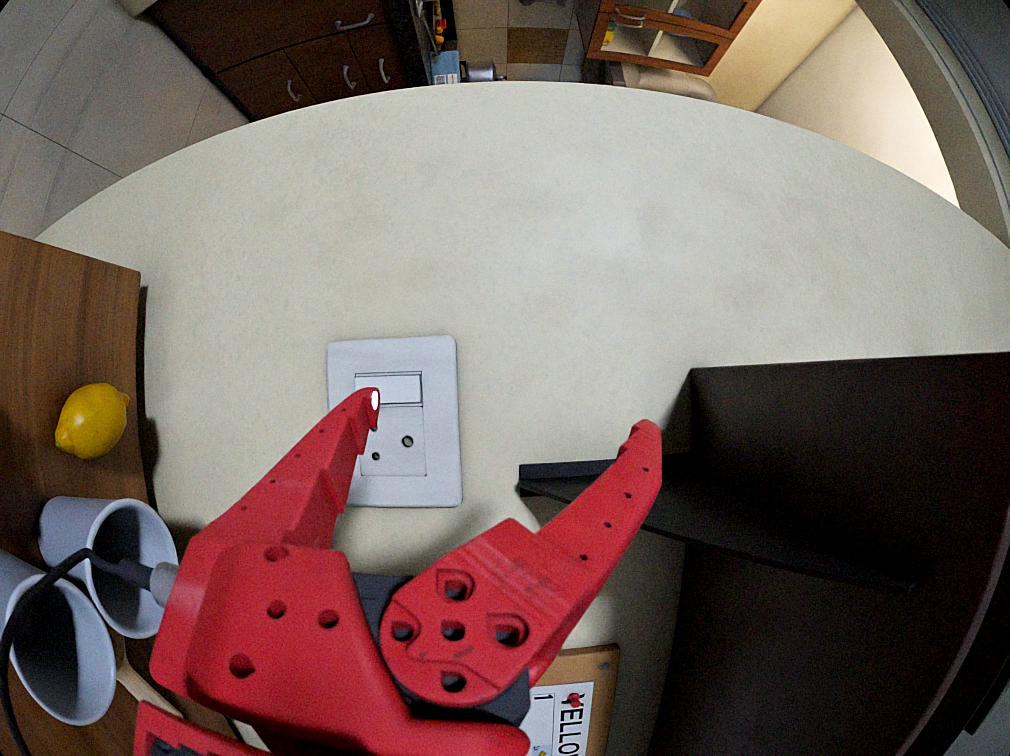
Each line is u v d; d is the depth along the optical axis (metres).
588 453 0.275
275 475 0.085
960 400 0.064
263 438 0.272
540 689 0.264
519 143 0.273
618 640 0.277
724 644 0.197
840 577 0.091
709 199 0.275
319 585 0.051
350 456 0.106
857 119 1.136
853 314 0.278
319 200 0.271
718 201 0.275
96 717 0.061
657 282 0.275
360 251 0.272
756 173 0.275
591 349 0.275
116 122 0.582
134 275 0.239
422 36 1.074
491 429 0.274
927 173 0.821
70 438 0.150
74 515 0.124
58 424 0.146
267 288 0.271
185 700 0.208
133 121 0.654
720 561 0.220
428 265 0.273
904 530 0.084
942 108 0.356
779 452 0.169
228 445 0.272
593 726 0.266
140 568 0.058
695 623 0.242
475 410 0.274
